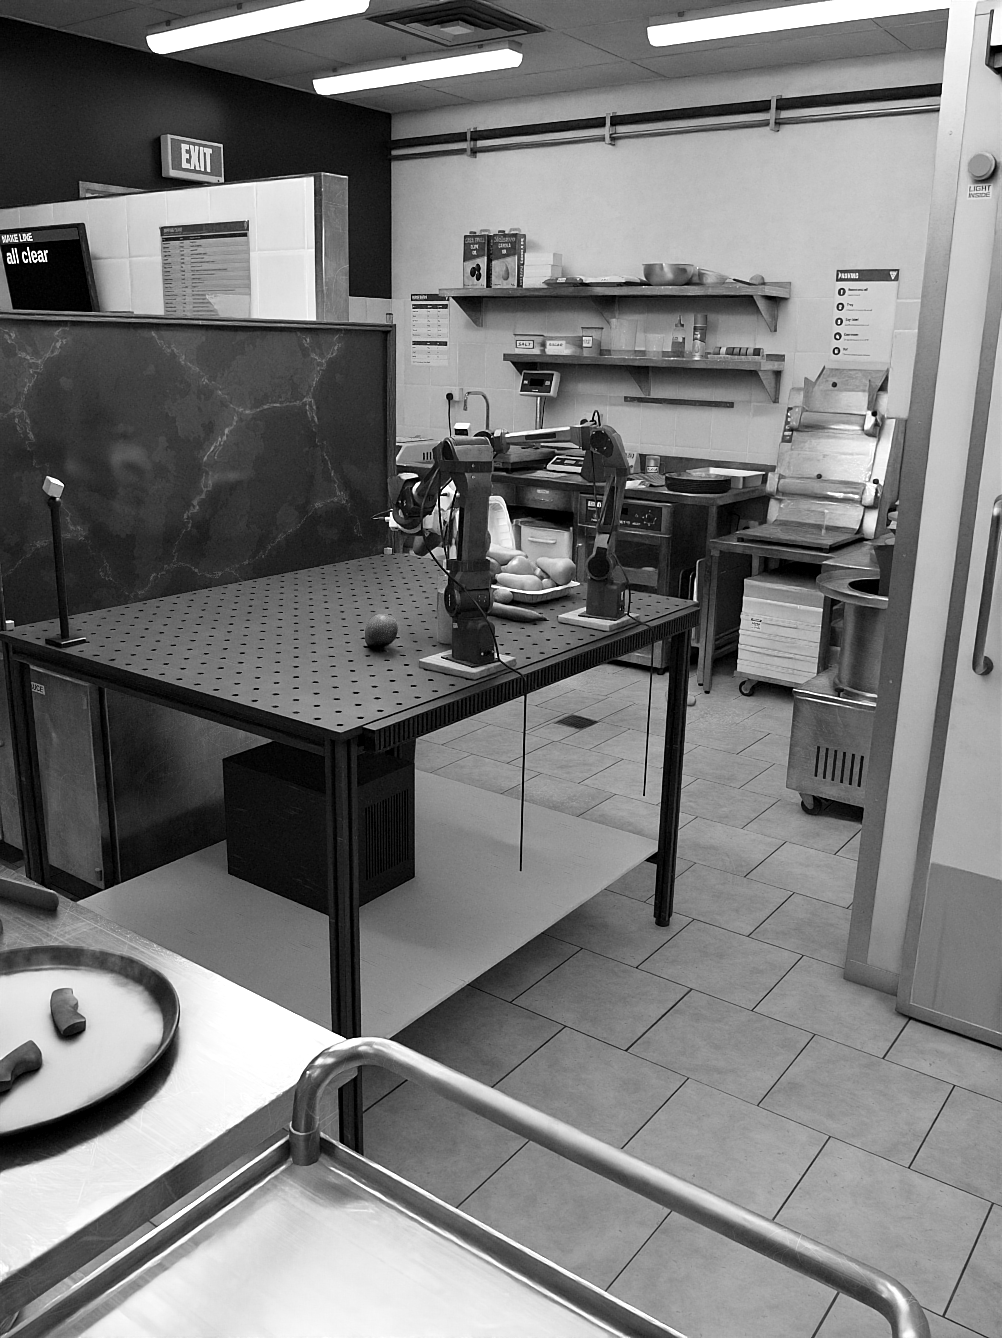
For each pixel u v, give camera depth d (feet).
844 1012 8.974
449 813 10.739
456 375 21.925
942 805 8.375
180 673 7.153
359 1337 2.412
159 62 17.335
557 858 9.849
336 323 10.189
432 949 8.314
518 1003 9.012
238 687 6.895
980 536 7.827
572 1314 2.486
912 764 8.746
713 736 15.369
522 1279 2.578
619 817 12.645
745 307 18.249
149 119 17.381
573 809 12.834
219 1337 2.400
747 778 13.886
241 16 14.633
